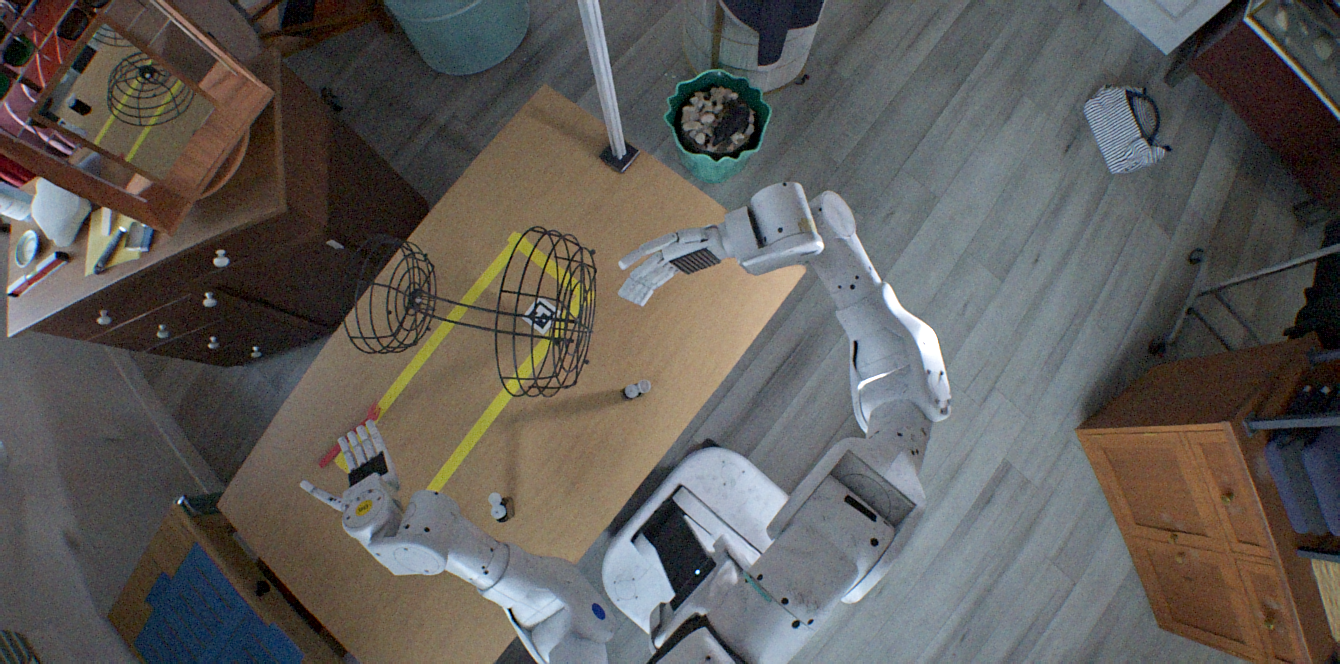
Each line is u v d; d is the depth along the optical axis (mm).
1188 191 1928
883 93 2021
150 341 1418
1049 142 1975
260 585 1107
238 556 1162
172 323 1365
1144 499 1516
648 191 1158
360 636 1050
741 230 782
